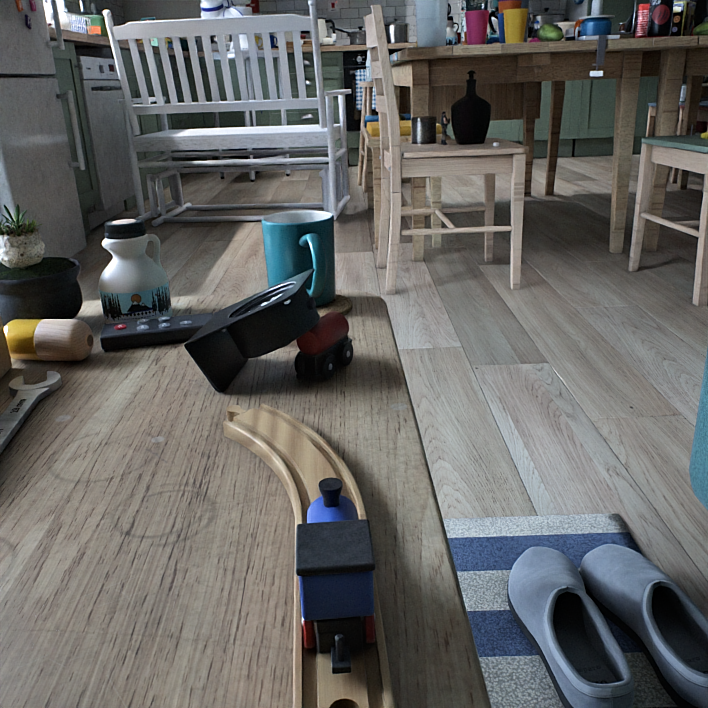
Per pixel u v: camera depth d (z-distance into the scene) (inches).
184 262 112.52
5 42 92.64
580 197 155.80
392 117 83.59
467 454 52.15
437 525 15.89
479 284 94.28
